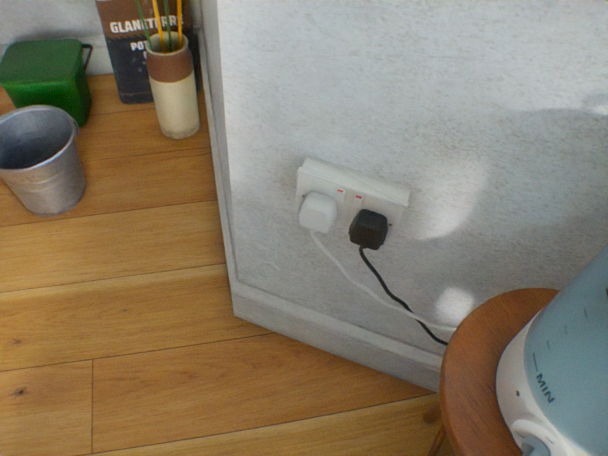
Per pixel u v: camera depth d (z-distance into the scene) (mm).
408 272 783
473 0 434
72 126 1174
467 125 538
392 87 539
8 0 1358
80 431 946
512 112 505
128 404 985
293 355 1069
